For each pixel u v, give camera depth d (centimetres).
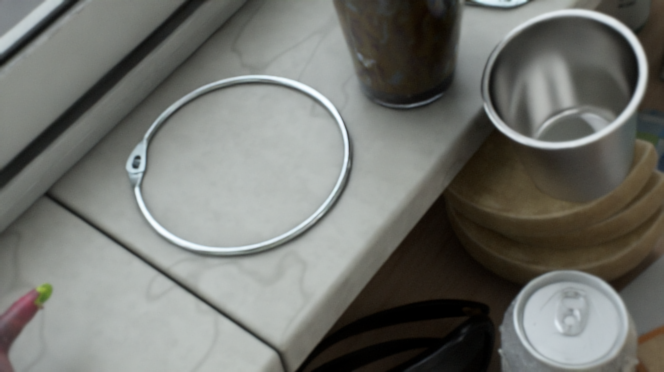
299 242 53.1
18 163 57.3
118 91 58.4
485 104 52.2
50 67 55.0
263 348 49.7
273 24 62.9
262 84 60.1
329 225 53.4
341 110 58.0
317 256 52.4
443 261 68.7
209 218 54.8
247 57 61.5
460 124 56.3
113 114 58.9
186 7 63.1
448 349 58.3
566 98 58.3
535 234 59.0
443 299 62.6
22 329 47.8
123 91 58.8
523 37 54.0
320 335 52.2
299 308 50.7
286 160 56.4
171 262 53.4
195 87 60.6
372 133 56.7
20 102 54.4
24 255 55.0
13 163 57.3
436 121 56.6
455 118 56.6
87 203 56.5
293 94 59.3
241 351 49.7
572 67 56.2
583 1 61.5
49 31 54.2
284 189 55.2
